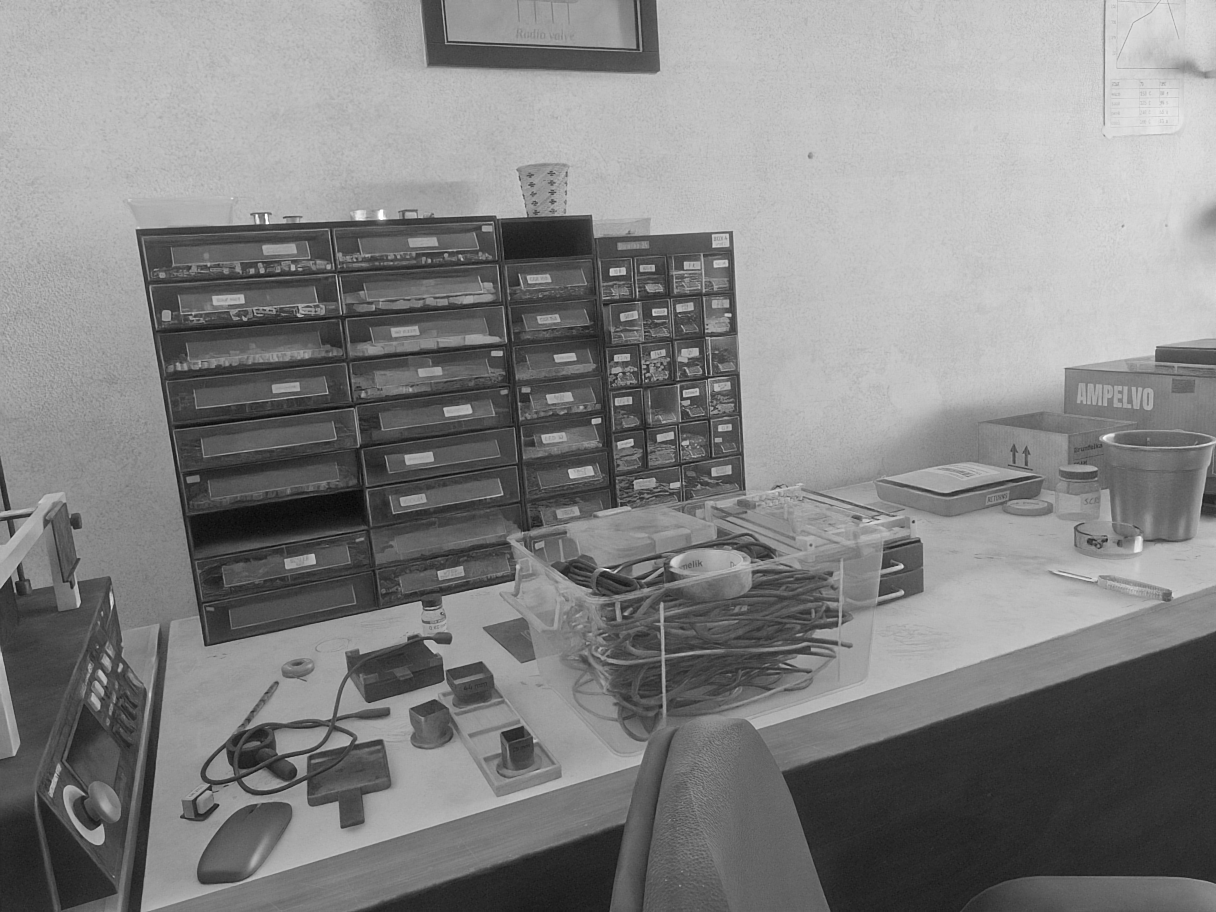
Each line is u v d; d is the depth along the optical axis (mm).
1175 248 2344
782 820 613
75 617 1080
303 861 770
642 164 1676
